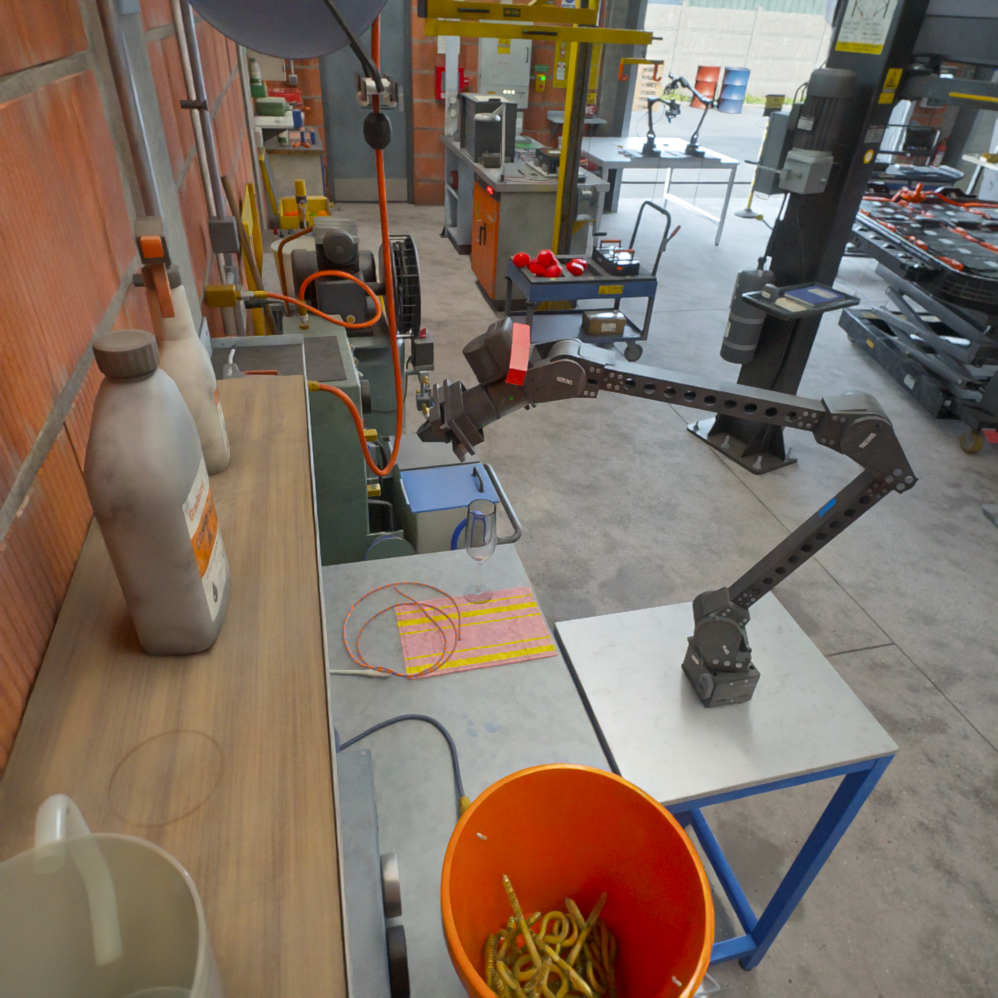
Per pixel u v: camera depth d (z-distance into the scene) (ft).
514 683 3.961
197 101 5.078
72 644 1.848
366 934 2.554
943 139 28.151
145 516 1.559
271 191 14.179
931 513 10.679
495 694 3.892
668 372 3.042
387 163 24.106
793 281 10.331
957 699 7.728
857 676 7.925
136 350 1.523
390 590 4.529
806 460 11.778
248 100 12.706
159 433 1.558
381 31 21.871
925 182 19.031
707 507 10.499
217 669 1.805
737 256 21.651
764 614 4.526
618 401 13.195
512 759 3.562
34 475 1.915
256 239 10.124
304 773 1.578
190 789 1.533
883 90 8.688
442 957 2.809
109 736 1.629
